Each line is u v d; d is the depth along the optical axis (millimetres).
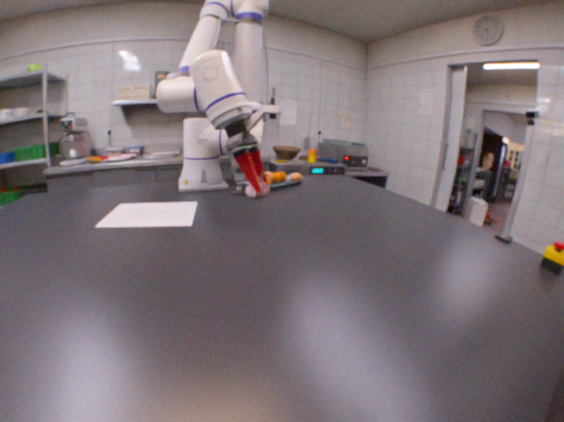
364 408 176
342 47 2511
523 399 126
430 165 2082
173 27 1805
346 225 666
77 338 217
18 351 161
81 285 317
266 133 2550
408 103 2223
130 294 325
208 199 840
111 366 196
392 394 187
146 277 375
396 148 2501
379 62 2491
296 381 214
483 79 2610
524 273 373
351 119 2896
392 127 2509
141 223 596
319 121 2721
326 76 2574
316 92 2598
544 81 880
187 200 817
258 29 772
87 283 326
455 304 318
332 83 2631
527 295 298
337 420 166
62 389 146
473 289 350
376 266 453
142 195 850
